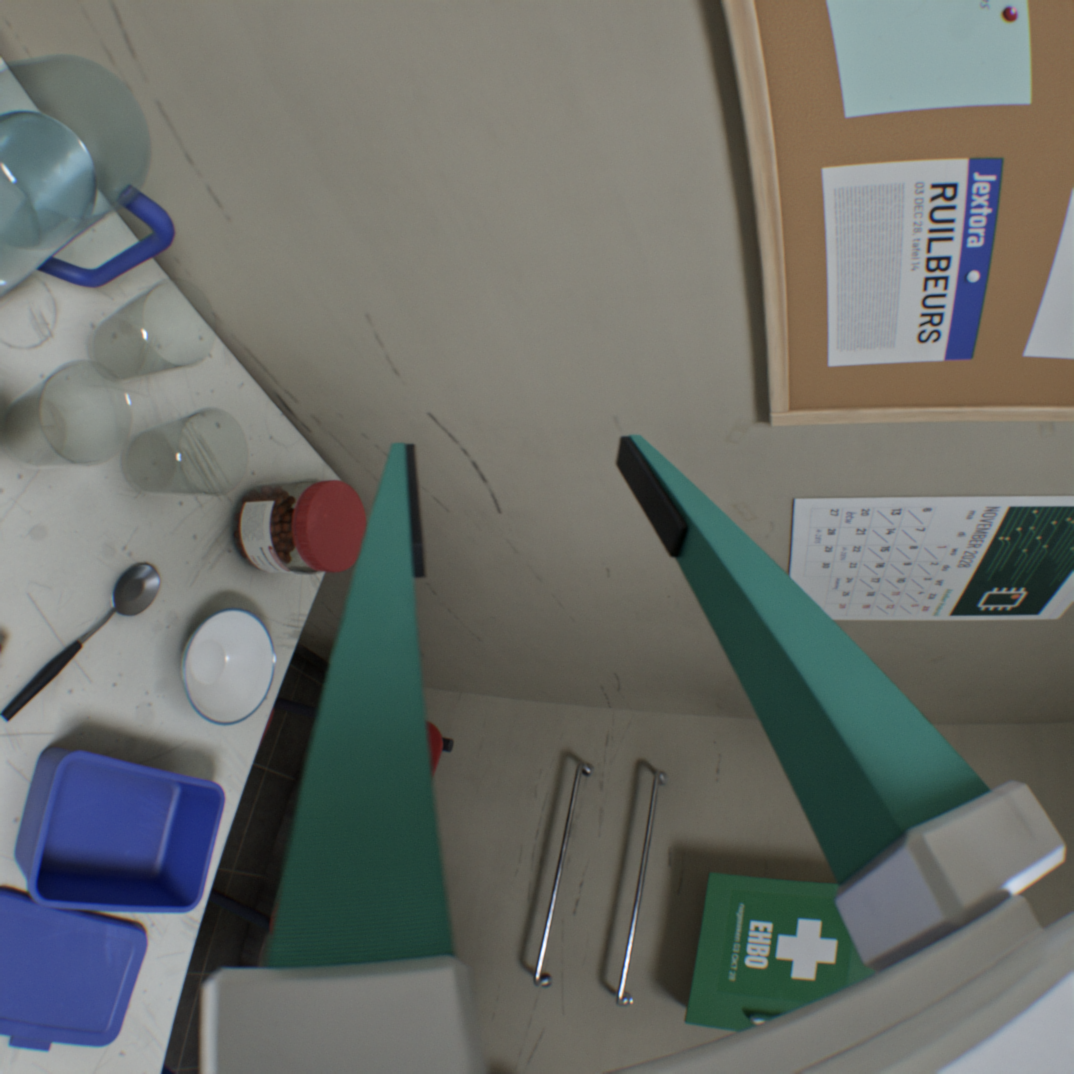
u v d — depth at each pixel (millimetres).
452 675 1451
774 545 679
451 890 1272
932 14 203
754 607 80
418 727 61
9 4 249
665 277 416
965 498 521
